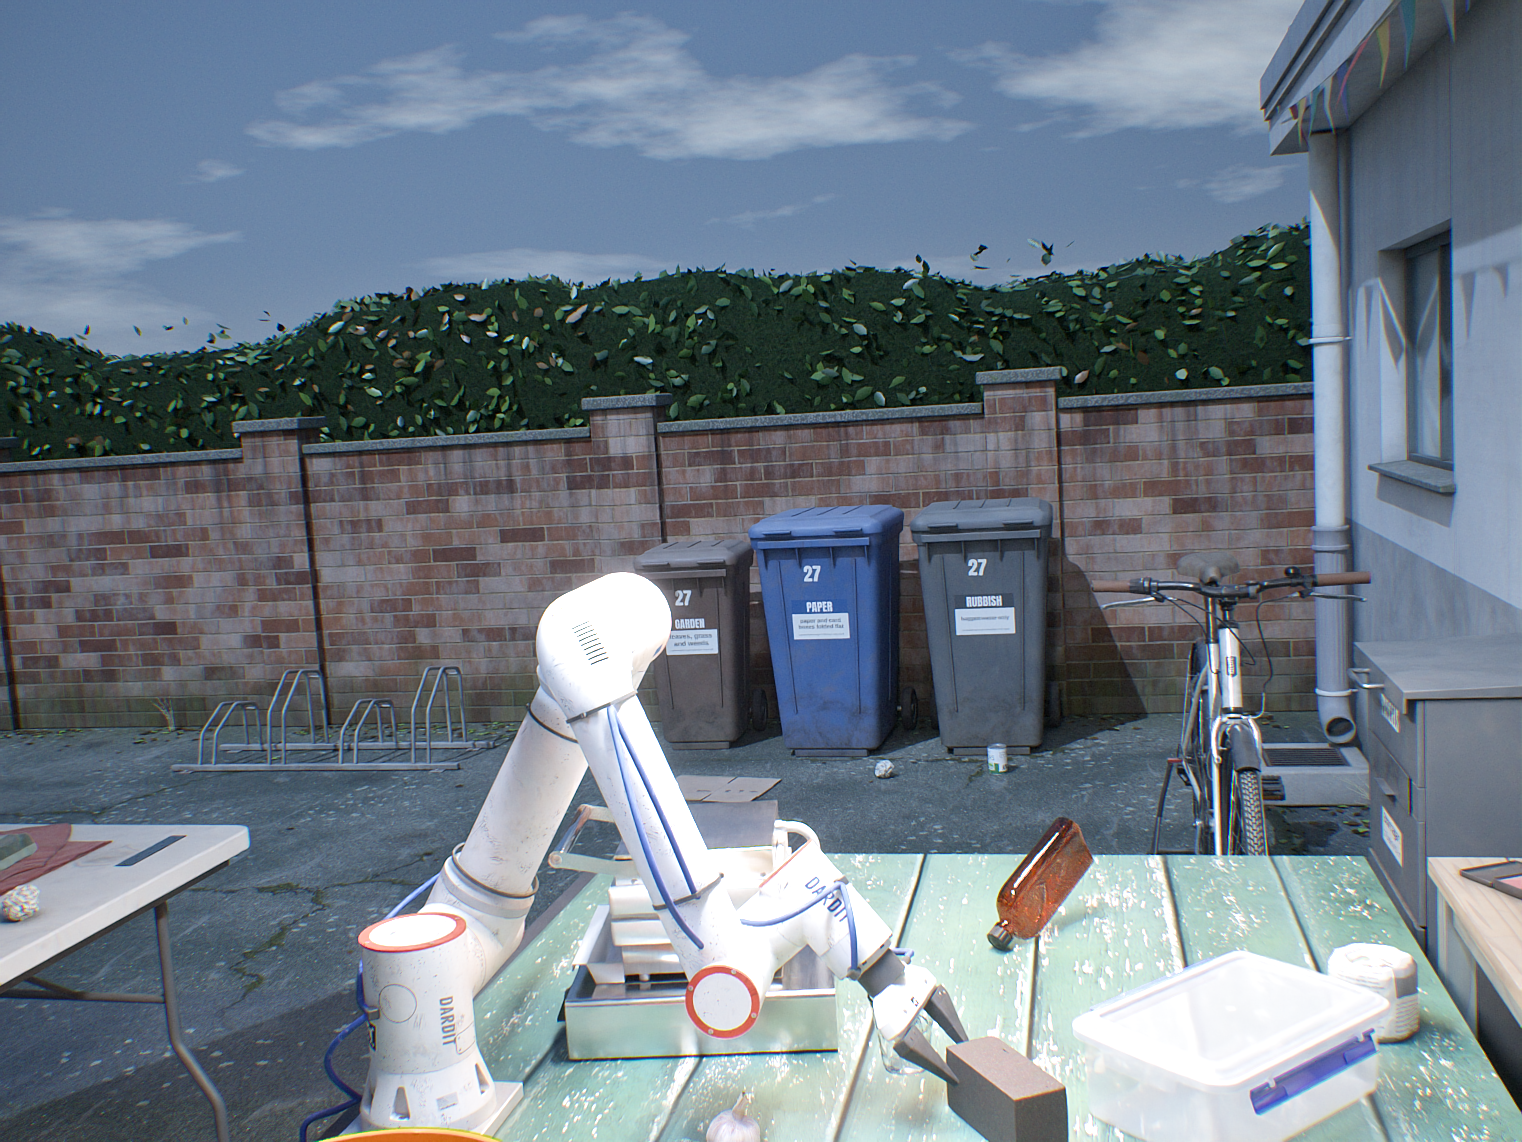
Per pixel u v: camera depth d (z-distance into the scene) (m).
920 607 6.981
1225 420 6.570
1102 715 6.832
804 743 6.379
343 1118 1.704
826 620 6.242
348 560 7.618
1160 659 6.762
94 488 7.900
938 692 6.213
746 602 6.779
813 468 7.013
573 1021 1.800
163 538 7.844
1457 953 2.161
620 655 1.554
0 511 8.049
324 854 5.398
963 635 6.135
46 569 8.030
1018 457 6.753
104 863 2.850
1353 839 4.823
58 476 7.941
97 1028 3.924
